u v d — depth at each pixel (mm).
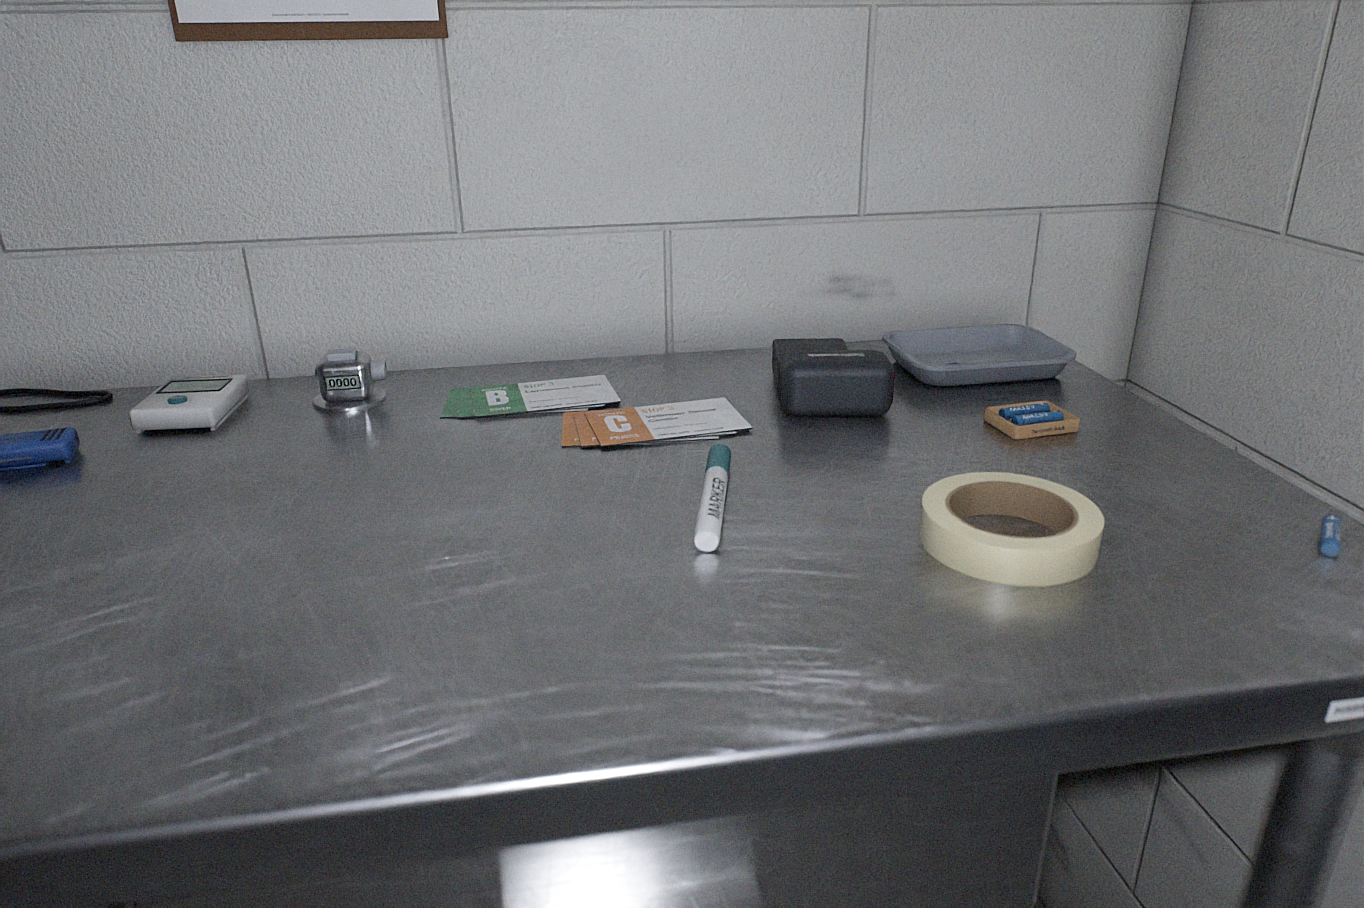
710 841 484
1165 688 481
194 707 475
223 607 559
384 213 915
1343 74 802
